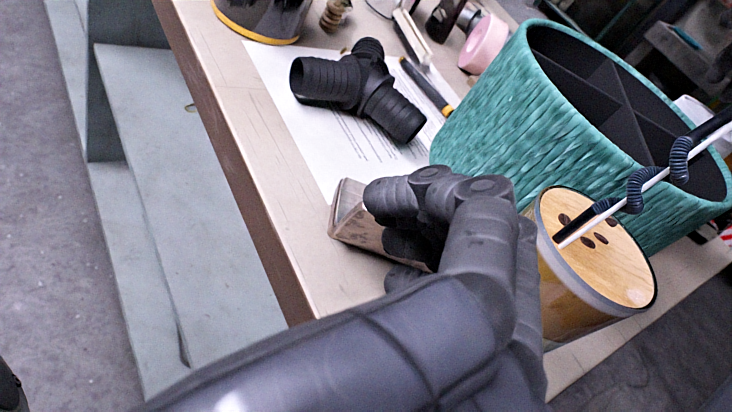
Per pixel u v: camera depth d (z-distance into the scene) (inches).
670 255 19.74
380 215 5.08
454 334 2.59
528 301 3.80
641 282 7.69
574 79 12.11
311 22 18.13
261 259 11.82
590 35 177.70
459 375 2.57
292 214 11.47
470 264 3.13
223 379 2.37
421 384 2.47
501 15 30.75
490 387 2.89
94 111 41.22
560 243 7.30
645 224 10.32
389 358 2.46
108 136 44.27
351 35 18.99
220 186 32.85
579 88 12.27
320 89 13.75
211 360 25.10
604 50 14.53
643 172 6.02
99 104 40.86
